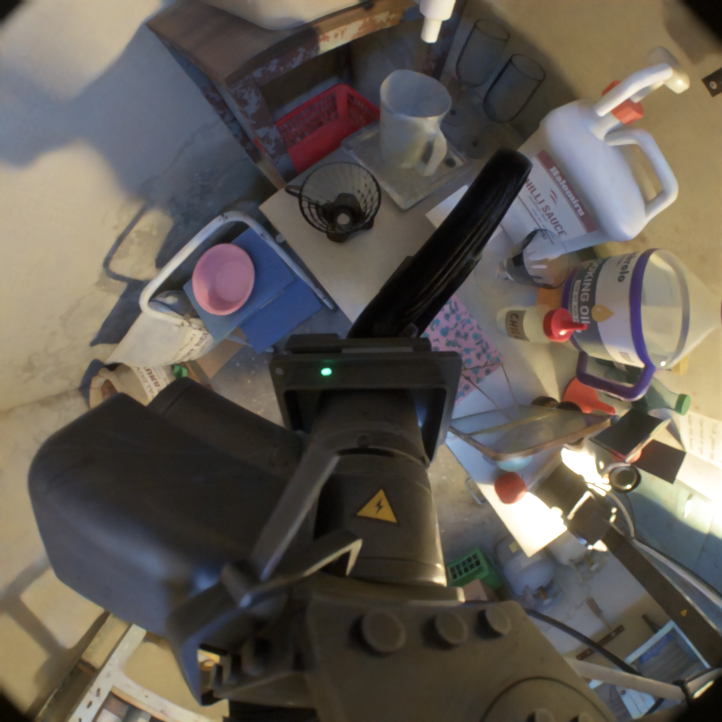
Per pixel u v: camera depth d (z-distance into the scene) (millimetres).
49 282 420
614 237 200
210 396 70
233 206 855
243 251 662
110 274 627
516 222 347
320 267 419
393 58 366
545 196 259
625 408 441
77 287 533
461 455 463
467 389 442
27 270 329
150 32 152
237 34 145
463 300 420
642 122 122
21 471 441
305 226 409
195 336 950
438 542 72
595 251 347
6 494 339
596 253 347
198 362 1291
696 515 288
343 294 425
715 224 106
